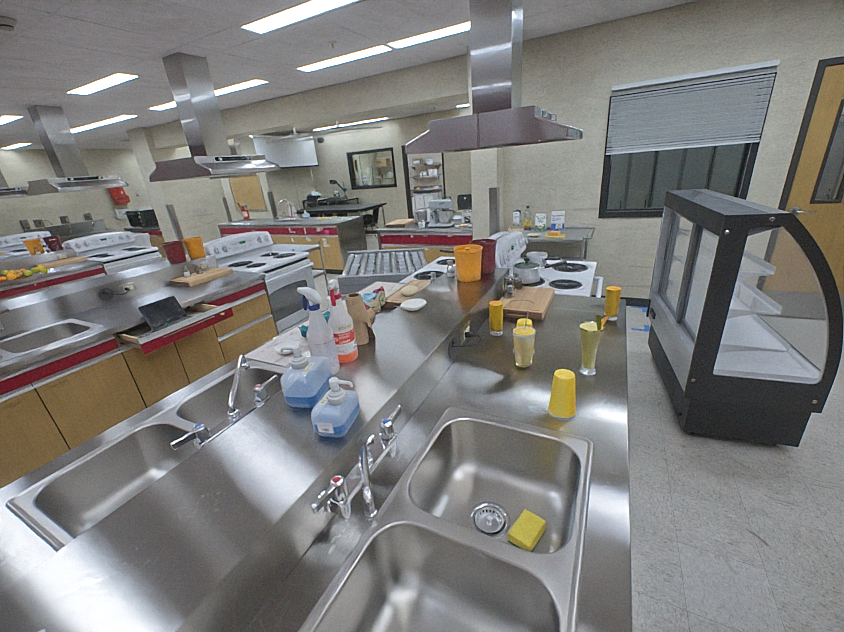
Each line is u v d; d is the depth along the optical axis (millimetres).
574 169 3892
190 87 3200
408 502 911
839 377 2652
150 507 785
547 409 1195
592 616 658
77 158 4774
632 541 1686
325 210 8359
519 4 2055
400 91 4407
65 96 4141
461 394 1315
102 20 2405
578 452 1014
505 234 2778
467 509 1095
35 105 4386
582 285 2246
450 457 1208
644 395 2654
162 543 703
